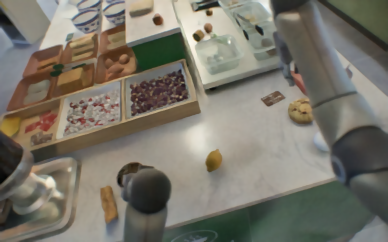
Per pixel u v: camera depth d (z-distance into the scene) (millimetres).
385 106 812
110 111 1005
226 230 839
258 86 988
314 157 747
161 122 949
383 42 2118
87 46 1359
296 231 1007
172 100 969
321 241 1203
